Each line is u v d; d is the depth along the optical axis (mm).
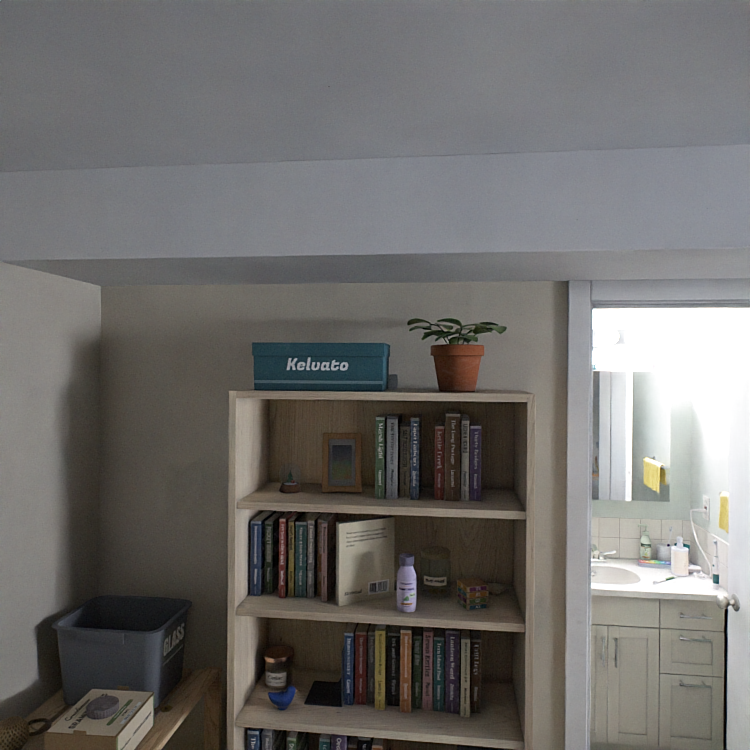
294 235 1250
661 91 932
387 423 1434
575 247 1181
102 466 1731
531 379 1583
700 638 2748
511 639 1562
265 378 1409
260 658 1578
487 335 1596
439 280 1578
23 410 1421
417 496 1422
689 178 1155
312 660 1627
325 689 1519
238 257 1275
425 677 1434
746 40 788
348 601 1418
